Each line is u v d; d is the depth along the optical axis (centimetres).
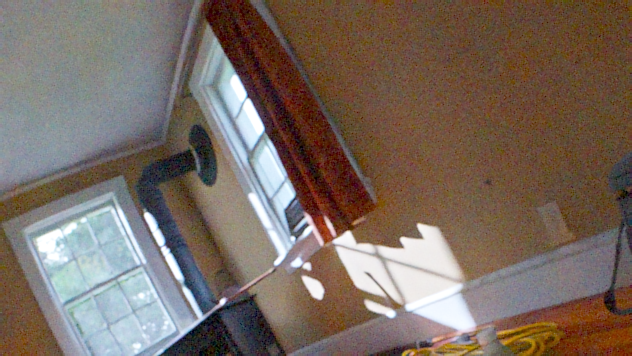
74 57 134.9
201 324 205.5
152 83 196.8
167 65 189.9
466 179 126.2
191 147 221.3
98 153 223.9
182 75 199.9
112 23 132.3
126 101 195.7
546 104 94.9
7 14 89.3
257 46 131.2
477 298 149.3
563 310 118.6
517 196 117.9
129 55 160.8
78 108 170.1
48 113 155.3
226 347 205.7
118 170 241.3
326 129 141.4
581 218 107.9
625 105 81.5
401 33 107.0
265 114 153.0
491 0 84.6
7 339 181.1
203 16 145.1
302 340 272.6
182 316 268.4
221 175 230.7
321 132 141.6
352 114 139.7
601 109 86.2
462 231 139.5
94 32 129.7
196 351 208.7
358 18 111.8
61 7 104.6
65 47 125.4
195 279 224.4
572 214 109.1
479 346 118.6
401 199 149.3
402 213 153.0
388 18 105.9
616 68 77.3
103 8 120.4
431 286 164.8
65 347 207.4
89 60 143.9
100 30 131.2
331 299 220.1
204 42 165.4
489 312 149.2
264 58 132.7
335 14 115.7
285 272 238.9
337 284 208.5
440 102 114.9
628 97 79.8
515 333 115.3
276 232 219.8
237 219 246.1
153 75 190.3
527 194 115.2
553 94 91.9
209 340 205.7
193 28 167.6
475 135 114.6
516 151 109.3
